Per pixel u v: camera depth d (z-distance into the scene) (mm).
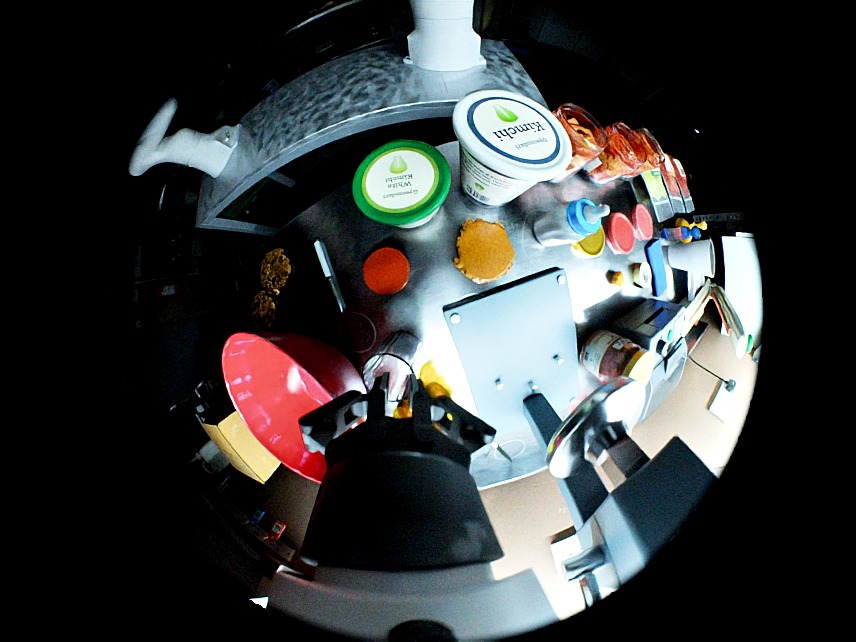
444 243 264
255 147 229
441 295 280
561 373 276
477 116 104
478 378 288
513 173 116
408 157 174
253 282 306
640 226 199
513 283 267
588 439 81
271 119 209
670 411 160
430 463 56
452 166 238
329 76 177
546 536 135
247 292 313
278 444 234
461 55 128
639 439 189
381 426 94
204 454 311
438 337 293
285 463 213
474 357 282
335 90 194
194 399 868
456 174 240
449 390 310
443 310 284
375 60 164
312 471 223
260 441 210
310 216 270
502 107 98
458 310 270
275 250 275
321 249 274
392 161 176
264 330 311
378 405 117
